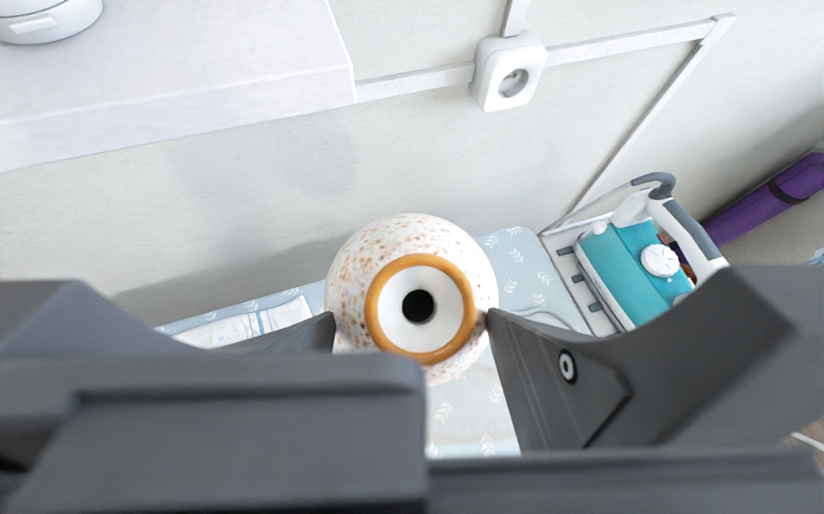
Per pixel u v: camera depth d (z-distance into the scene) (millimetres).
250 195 493
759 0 492
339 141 462
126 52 120
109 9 131
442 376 154
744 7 495
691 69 558
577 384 77
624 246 489
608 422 67
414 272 127
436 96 450
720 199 1339
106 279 548
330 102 134
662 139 758
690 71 562
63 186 387
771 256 1361
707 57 564
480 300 150
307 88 126
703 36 501
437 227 161
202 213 493
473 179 648
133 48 122
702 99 670
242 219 532
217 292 695
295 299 488
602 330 516
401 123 470
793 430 52
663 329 52
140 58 119
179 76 116
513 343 118
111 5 132
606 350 67
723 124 792
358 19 337
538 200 817
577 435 78
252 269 664
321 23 134
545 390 94
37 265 475
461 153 569
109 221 450
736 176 1156
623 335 61
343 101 136
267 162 452
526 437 111
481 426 431
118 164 385
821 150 1143
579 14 415
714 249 397
